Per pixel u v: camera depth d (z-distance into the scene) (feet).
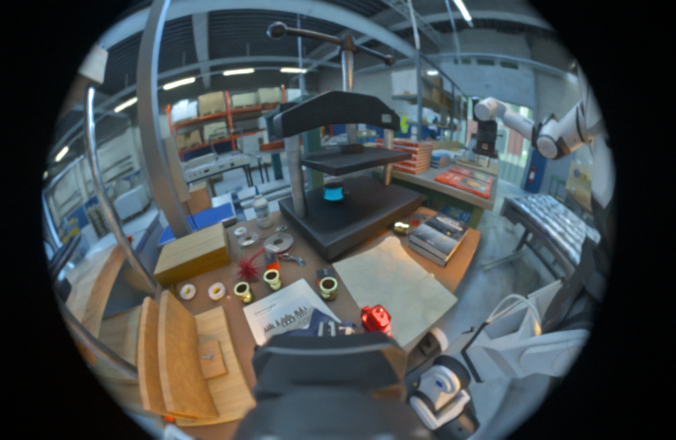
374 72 18.526
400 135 19.881
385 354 0.266
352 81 1.493
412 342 0.775
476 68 8.320
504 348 0.350
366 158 1.562
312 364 0.247
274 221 2.227
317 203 2.081
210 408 0.290
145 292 1.608
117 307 1.089
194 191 3.077
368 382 0.183
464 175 2.382
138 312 0.943
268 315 1.003
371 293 1.169
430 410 0.785
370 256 1.536
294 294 1.176
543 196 2.333
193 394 0.286
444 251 1.254
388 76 17.229
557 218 1.466
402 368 0.271
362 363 0.243
